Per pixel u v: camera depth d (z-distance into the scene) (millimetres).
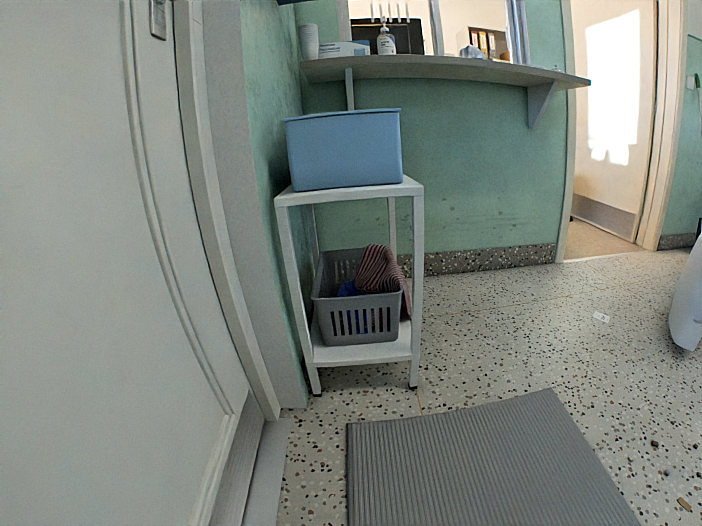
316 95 1081
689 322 558
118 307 280
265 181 562
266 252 559
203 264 493
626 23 1074
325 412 726
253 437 590
